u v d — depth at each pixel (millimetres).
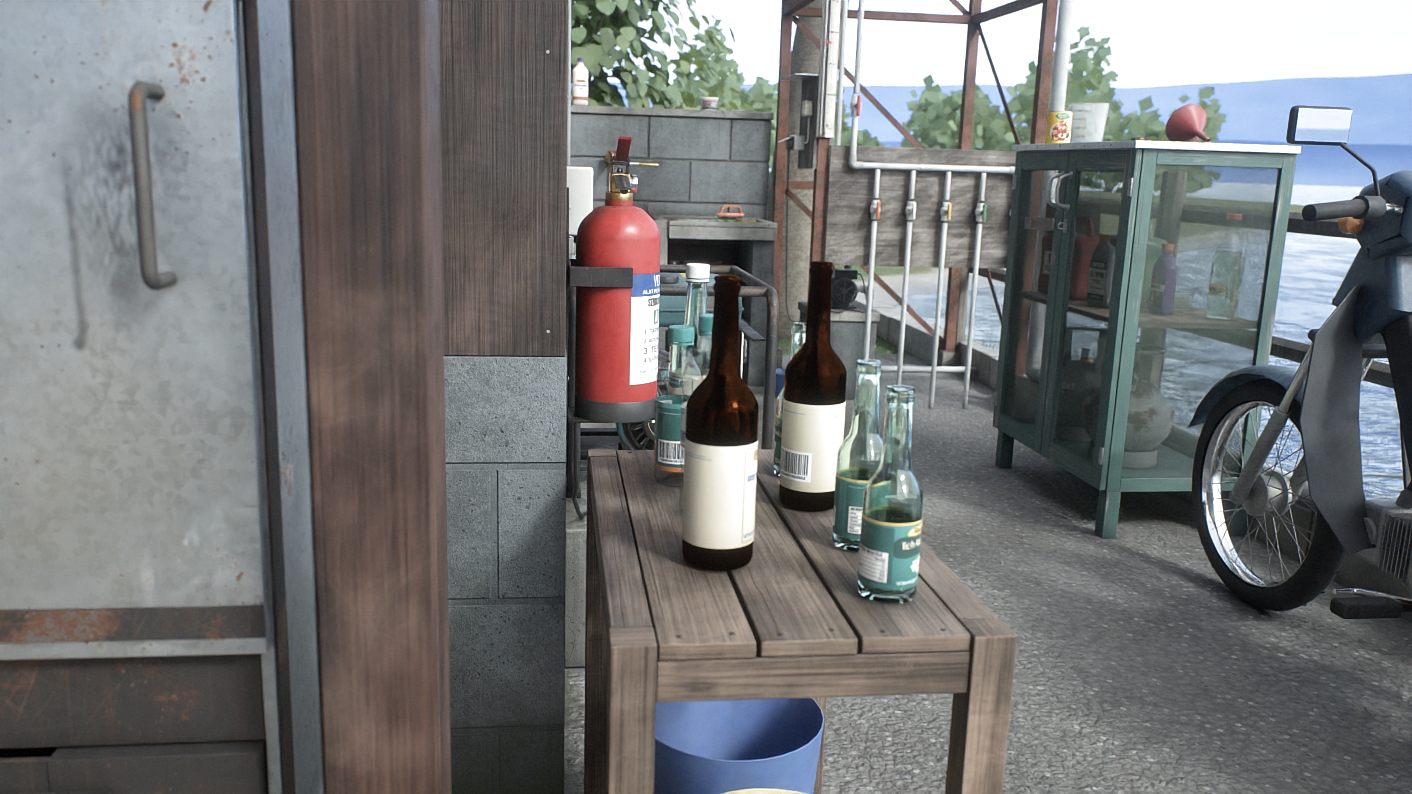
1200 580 2886
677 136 5494
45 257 848
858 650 977
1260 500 2651
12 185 835
